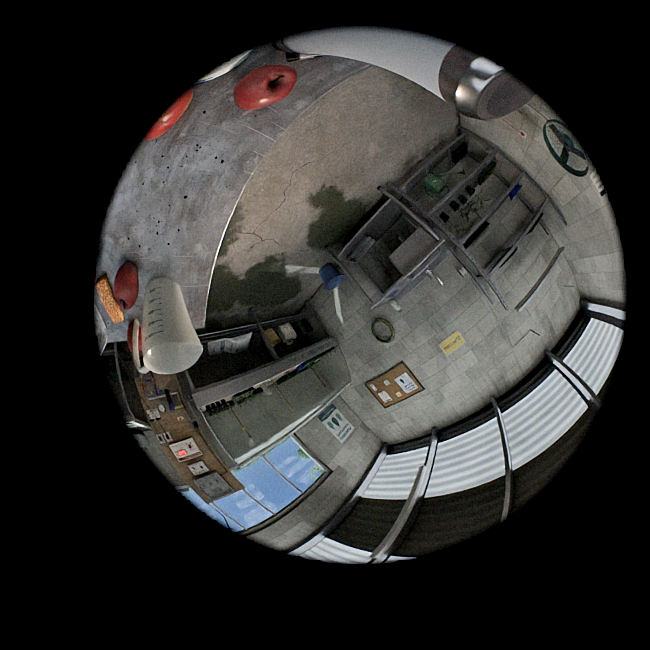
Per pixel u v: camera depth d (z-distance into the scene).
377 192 1.612
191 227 0.148
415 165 1.510
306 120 0.580
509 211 1.348
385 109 0.707
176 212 0.108
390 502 0.853
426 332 1.976
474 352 1.699
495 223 1.475
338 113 0.626
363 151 1.038
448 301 1.838
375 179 1.417
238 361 1.787
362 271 2.310
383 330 2.228
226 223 0.199
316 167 0.958
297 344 2.822
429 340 1.962
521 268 1.364
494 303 1.572
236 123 0.081
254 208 0.911
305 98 0.102
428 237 1.402
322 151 0.861
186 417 0.545
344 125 0.738
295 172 0.893
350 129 0.791
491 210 1.121
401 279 1.483
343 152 0.959
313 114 0.560
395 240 2.078
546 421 0.485
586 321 0.601
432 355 1.948
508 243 1.405
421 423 2.015
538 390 0.958
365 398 2.422
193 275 0.206
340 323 2.522
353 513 0.768
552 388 0.743
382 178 1.455
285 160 0.764
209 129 0.059
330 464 1.495
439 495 0.673
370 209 1.809
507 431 0.912
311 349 2.032
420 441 1.964
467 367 1.737
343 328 2.505
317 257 1.947
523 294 1.370
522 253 1.337
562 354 0.885
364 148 1.013
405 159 1.350
